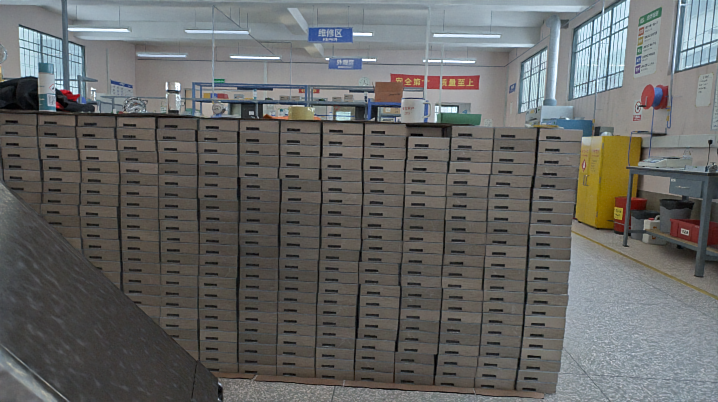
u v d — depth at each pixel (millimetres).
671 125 5075
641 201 5243
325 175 1739
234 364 1847
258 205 1772
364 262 1768
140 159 1783
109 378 695
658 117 5326
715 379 1941
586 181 5875
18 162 1815
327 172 1738
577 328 2459
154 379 817
